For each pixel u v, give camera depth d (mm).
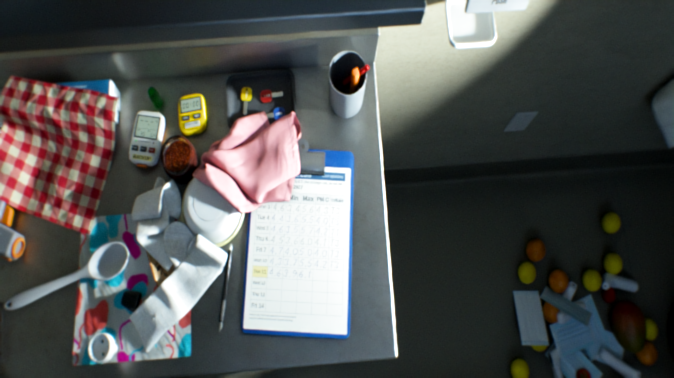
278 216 1072
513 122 1576
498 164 1910
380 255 1058
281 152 1074
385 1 555
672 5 1107
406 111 1467
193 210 1028
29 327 1020
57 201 1075
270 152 1080
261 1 554
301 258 1052
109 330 1019
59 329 1019
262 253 1054
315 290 1037
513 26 1132
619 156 1932
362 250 1060
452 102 1438
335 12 551
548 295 1873
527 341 1816
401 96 1384
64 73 1103
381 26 574
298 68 1154
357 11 552
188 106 1113
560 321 1817
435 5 1046
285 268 1047
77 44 562
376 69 1250
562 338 1845
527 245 1923
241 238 1064
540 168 1986
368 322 1027
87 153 1091
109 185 1088
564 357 1848
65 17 547
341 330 1020
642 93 1477
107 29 545
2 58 1043
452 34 991
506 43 1191
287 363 1008
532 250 1897
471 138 1678
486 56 1235
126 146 1108
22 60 1049
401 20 567
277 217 1071
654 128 1720
